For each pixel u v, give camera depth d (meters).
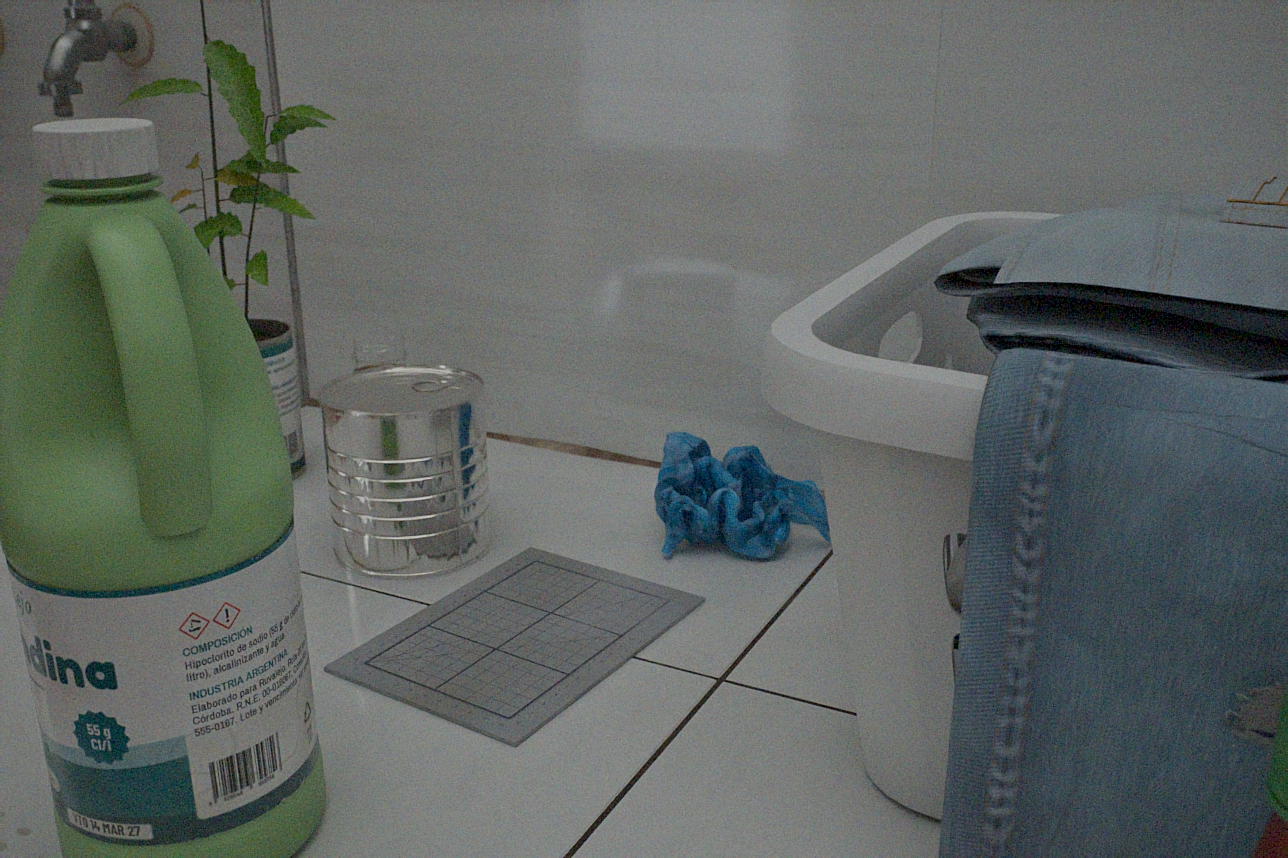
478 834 0.552
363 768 0.598
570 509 0.886
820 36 0.805
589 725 0.631
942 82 0.779
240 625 0.484
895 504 0.494
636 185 0.898
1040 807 0.436
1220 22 0.701
